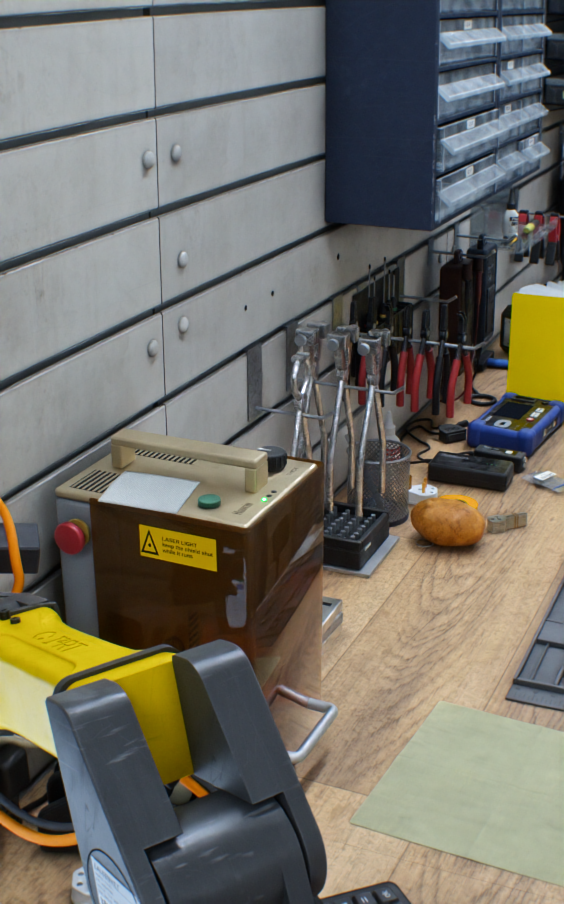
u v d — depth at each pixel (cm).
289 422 161.6
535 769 119.1
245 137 136.7
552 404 206.9
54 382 110.2
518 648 141.0
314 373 157.5
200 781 72.8
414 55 148.1
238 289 141.4
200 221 130.3
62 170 105.6
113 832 49.0
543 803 113.8
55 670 57.7
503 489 182.6
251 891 50.9
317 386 159.4
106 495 107.9
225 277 140.2
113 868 50.0
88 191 109.9
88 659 57.8
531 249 255.5
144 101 115.9
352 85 153.0
